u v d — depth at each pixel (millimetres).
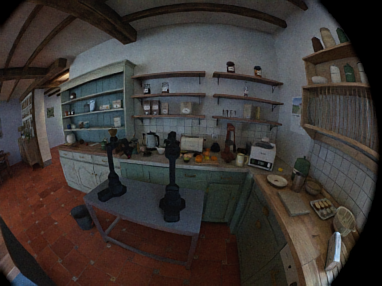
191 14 1063
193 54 1438
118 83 1756
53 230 1059
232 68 1248
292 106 1033
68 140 2075
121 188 1089
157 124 1820
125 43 1526
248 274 560
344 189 241
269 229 580
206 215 1421
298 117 940
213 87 1524
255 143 1182
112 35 1210
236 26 1130
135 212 862
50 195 1754
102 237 1133
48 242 837
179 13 1057
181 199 1007
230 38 1232
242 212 1158
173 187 897
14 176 1923
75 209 1348
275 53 1106
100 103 1924
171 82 1625
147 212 870
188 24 1286
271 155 997
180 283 755
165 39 1435
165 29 1377
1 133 1781
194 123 1701
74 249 927
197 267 923
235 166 1195
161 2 826
